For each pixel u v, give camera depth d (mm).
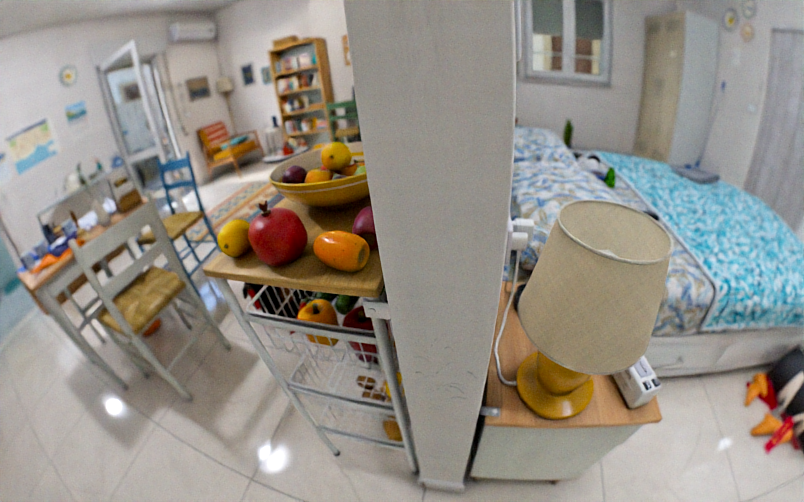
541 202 860
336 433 760
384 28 175
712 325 690
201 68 3559
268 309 1384
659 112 2592
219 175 4361
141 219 823
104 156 2359
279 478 807
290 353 1299
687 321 727
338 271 394
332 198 479
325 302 578
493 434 505
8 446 499
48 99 1468
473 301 297
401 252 282
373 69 194
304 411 698
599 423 412
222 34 3588
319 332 456
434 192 241
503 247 255
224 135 4105
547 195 887
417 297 310
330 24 3359
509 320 651
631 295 262
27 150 1372
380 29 176
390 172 239
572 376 398
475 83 186
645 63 2671
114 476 668
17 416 686
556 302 324
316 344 526
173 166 1645
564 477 626
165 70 2940
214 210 2979
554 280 326
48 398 880
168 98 3123
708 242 843
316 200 480
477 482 776
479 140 209
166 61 2909
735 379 789
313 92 3964
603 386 470
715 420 693
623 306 269
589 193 867
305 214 559
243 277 411
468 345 337
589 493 662
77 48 1597
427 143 219
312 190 458
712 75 1870
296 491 772
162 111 3197
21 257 669
